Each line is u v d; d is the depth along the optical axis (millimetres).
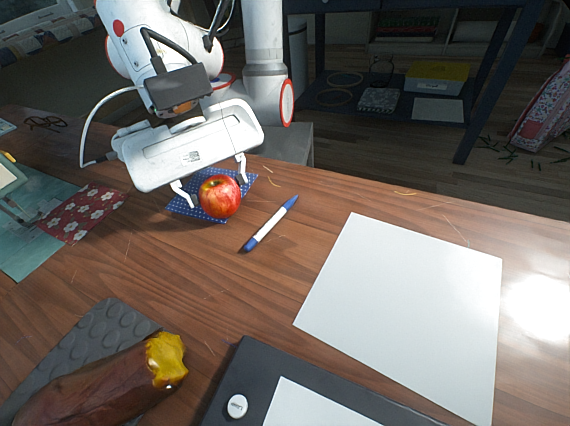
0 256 423
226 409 233
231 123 381
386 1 1151
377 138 1791
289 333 286
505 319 268
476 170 1469
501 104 1876
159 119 2221
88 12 1951
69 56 2090
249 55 596
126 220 441
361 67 2638
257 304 313
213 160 374
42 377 284
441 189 1407
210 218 418
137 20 309
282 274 336
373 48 2799
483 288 291
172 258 375
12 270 399
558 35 2326
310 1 1266
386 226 364
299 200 420
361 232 362
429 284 302
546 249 313
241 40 3761
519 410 220
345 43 3177
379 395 227
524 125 1444
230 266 354
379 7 1163
